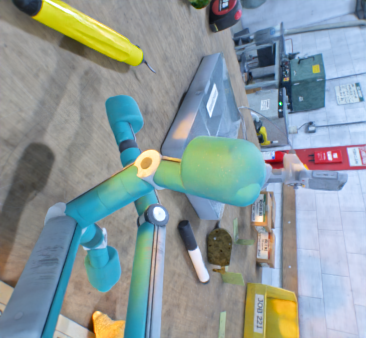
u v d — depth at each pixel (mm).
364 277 2211
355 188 2702
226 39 665
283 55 3864
